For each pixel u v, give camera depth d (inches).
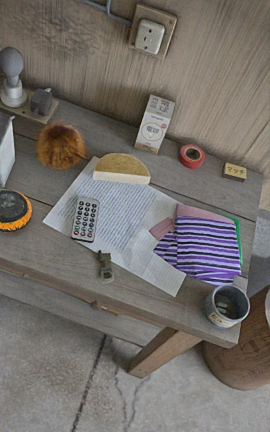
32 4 31.13
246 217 35.77
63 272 30.37
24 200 30.92
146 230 33.26
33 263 30.28
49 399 53.93
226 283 32.22
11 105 35.87
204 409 56.83
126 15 29.57
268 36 27.72
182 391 57.43
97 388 55.61
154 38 29.08
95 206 33.00
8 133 29.97
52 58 34.85
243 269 33.27
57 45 33.58
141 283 31.08
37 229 31.63
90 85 36.07
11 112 36.01
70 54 33.94
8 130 29.76
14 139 35.24
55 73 36.14
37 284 53.72
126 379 56.85
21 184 33.27
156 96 34.07
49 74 36.44
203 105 34.16
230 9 27.00
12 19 32.80
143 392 56.43
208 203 35.75
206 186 36.58
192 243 32.29
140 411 55.22
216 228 33.21
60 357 56.63
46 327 58.20
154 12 28.27
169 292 31.07
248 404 58.22
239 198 36.62
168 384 57.53
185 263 31.95
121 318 53.61
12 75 33.29
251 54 29.16
